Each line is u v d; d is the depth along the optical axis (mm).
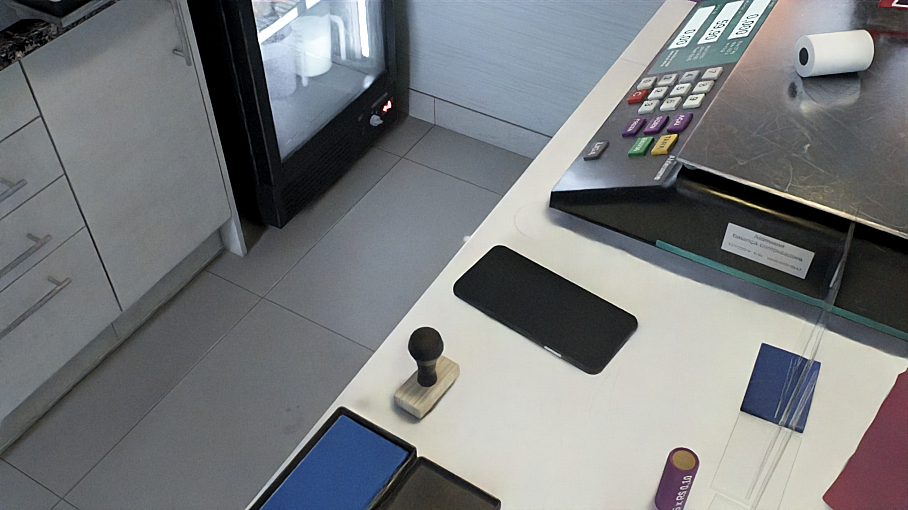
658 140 816
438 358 699
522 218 840
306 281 2288
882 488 581
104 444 1942
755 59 826
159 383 2059
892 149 730
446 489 633
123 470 1896
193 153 2026
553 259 801
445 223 2442
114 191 1851
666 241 772
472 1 2397
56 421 1986
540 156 907
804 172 709
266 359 2108
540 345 726
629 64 1026
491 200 2509
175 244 2088
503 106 2576
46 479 1881
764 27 866
